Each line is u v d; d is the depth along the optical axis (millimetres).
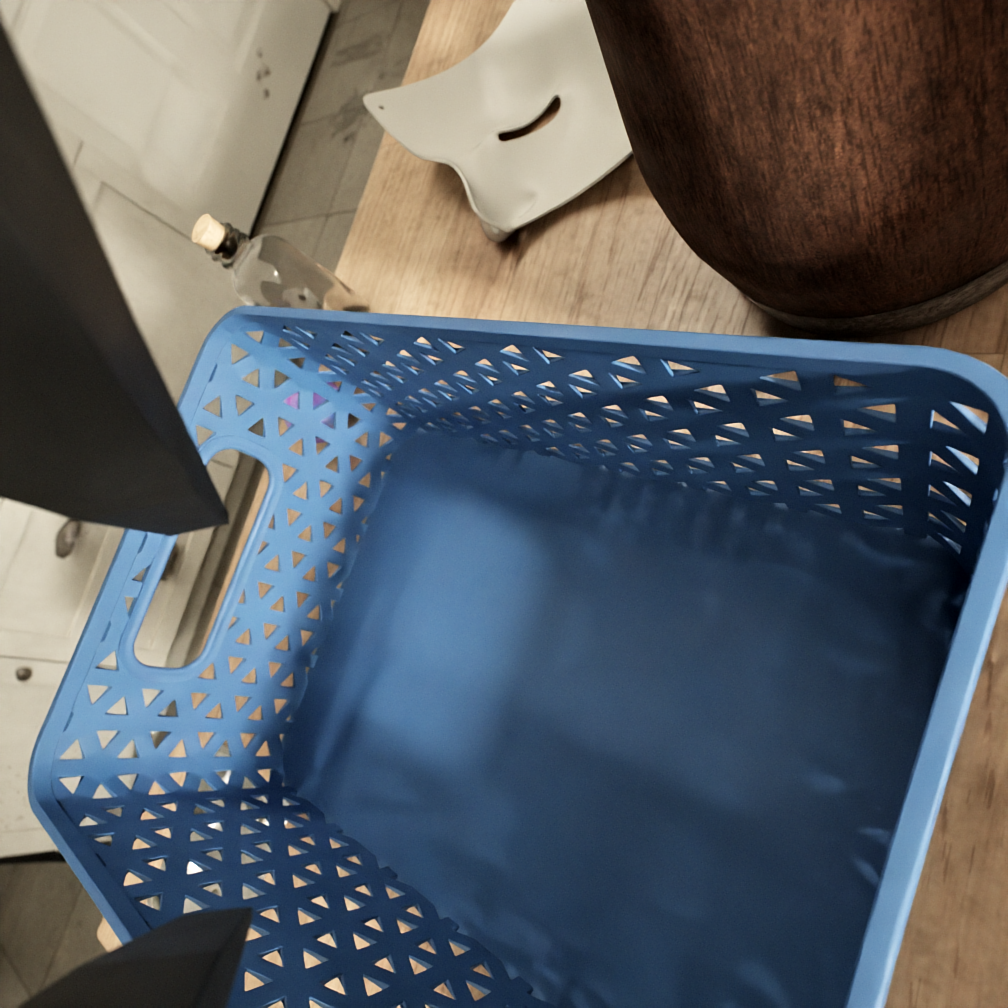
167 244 1683
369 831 296
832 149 155
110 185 1562
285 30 2418
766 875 207
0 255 50
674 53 148
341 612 343
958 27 134
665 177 191
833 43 136
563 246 335
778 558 230
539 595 280
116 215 1587
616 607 259
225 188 2340
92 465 79
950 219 170
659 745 236
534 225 351
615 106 333
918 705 197
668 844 225
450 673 295
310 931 228
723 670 230
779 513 234
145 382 73
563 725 258
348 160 2220
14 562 1542
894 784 195
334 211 2183
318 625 340
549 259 338
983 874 185
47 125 56
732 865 213
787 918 201
